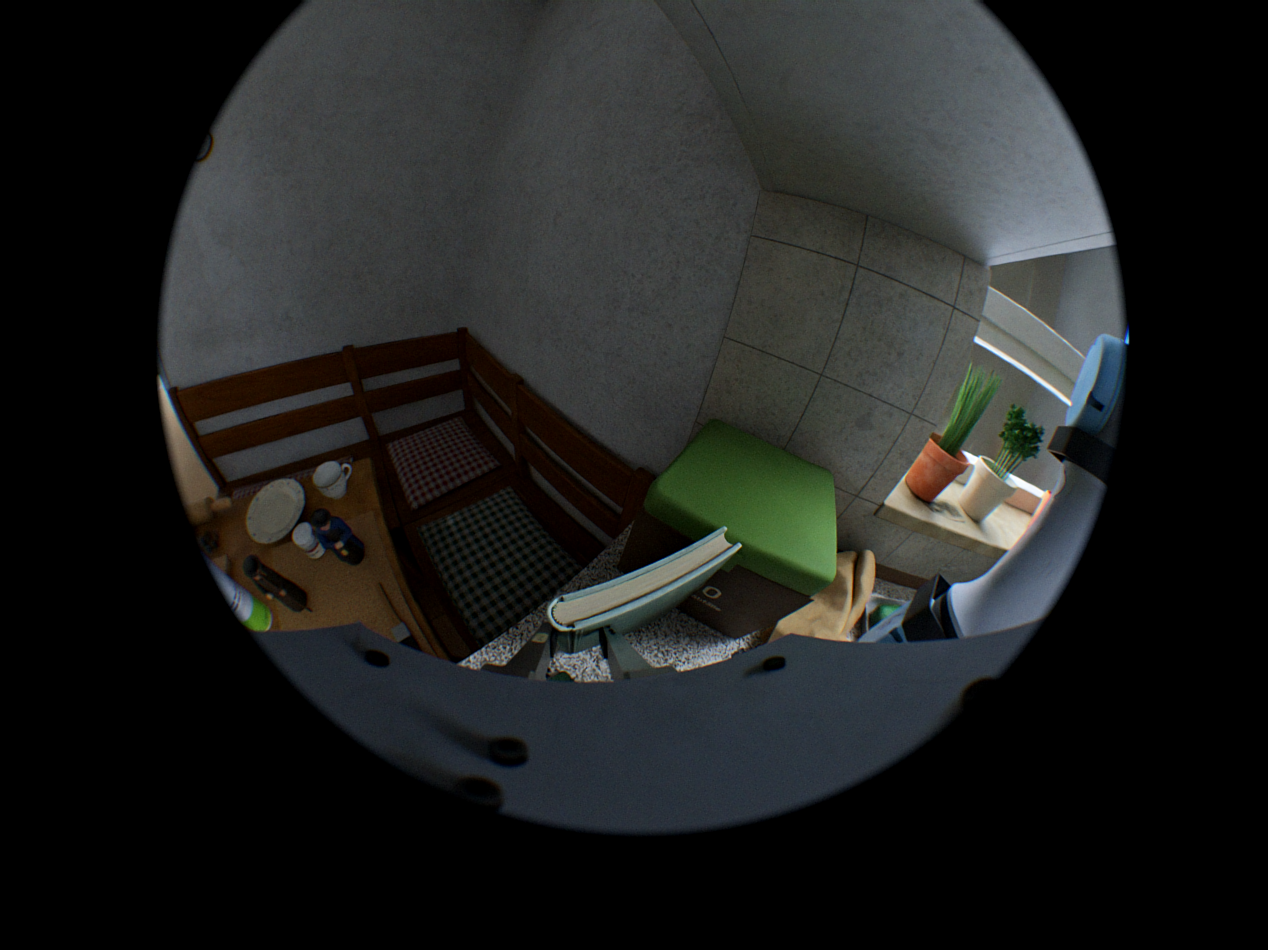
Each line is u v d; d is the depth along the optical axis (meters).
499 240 0.702
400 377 0.753
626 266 0.437
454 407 1.016
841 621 0.132
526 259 0.618
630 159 0.391
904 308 0.205
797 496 0.204
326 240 0.369
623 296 0.452
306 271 0.336
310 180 0.239
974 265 0.130
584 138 0.441
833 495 0.204
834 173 0.167
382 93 0.283
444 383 0.910
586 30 0.369
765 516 0.179
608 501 0.593
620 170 0.407
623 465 0.488
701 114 0.300
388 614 0.132
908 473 0.269
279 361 0.293
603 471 0.513
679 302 0.392
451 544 0.452
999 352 0.191
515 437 0.751
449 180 0.660
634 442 0.498
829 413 0.280
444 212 0.703
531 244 0.596
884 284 0.216
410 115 0.411
